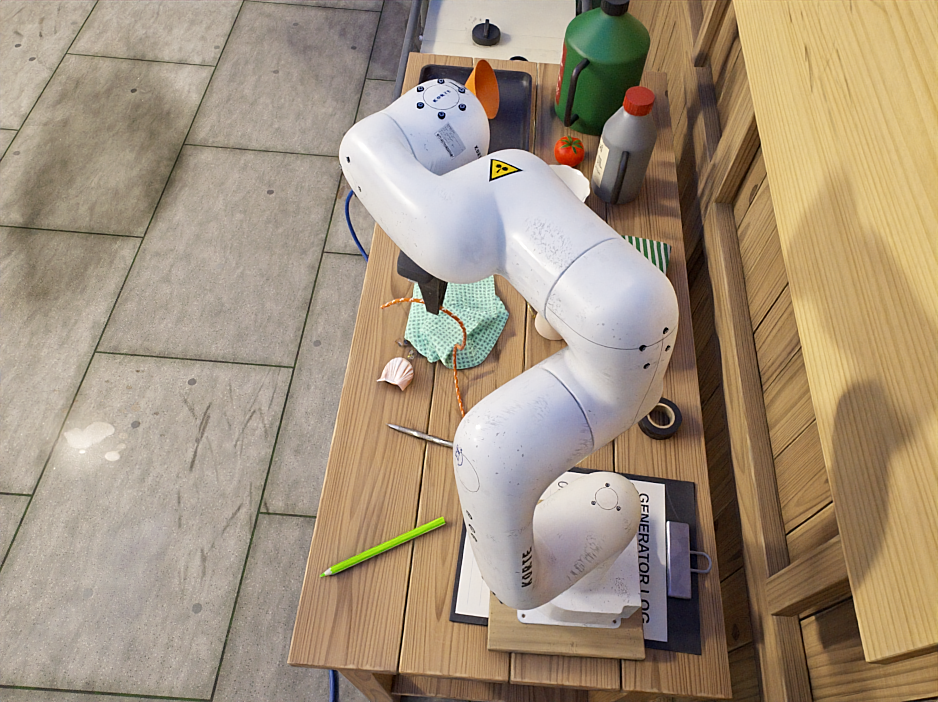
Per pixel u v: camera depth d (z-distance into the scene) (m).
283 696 1.633
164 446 1.945
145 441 1.950
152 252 2.298
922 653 0.525
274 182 2.484
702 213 1.288
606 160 1.202
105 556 1.783
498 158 0.508
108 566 1.770
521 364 1.086
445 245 0.485
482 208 0.483
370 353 1.085
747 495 0.975
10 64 2.751
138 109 2.649
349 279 2.274
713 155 1.251
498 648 0.850
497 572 0.580
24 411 1.983
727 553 1.123
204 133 2.598
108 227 2.344
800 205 0.768
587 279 0.449
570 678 0.855
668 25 1.855
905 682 0.654
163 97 2.691
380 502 0.961
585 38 1.231
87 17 2.925
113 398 2.015
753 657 0.996
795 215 0.779
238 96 2.712
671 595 0.901
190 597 1.739
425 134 0.534
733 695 1.058
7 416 1.973
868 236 0.623
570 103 1.265
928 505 0.513
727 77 1.318
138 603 1.727
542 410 0.488
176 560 1.785
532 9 2.134
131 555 1.787
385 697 1.403
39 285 2.210
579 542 0.640
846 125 0.680
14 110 2.617
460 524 0.949
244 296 2.221
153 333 2.135
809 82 0.771
